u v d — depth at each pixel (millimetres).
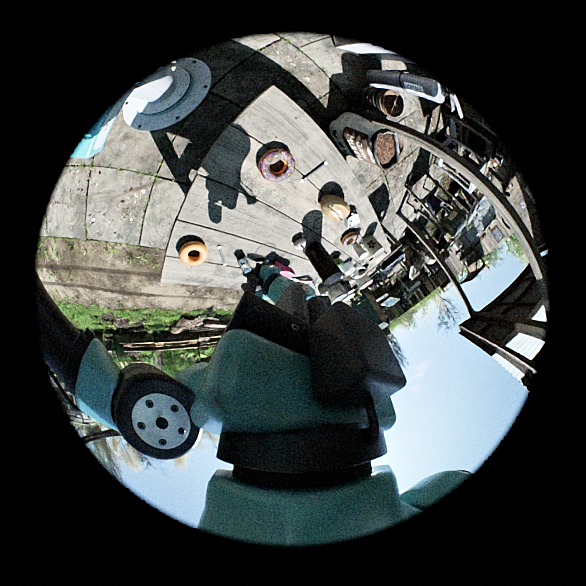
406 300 8833
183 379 151
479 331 923
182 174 718
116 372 74
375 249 874
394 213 2183
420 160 1224
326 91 474
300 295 112
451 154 342
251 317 58
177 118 342
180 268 516
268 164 331
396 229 2708
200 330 2710
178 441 83
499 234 1220
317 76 343
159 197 746
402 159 1197
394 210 2107
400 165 1284
